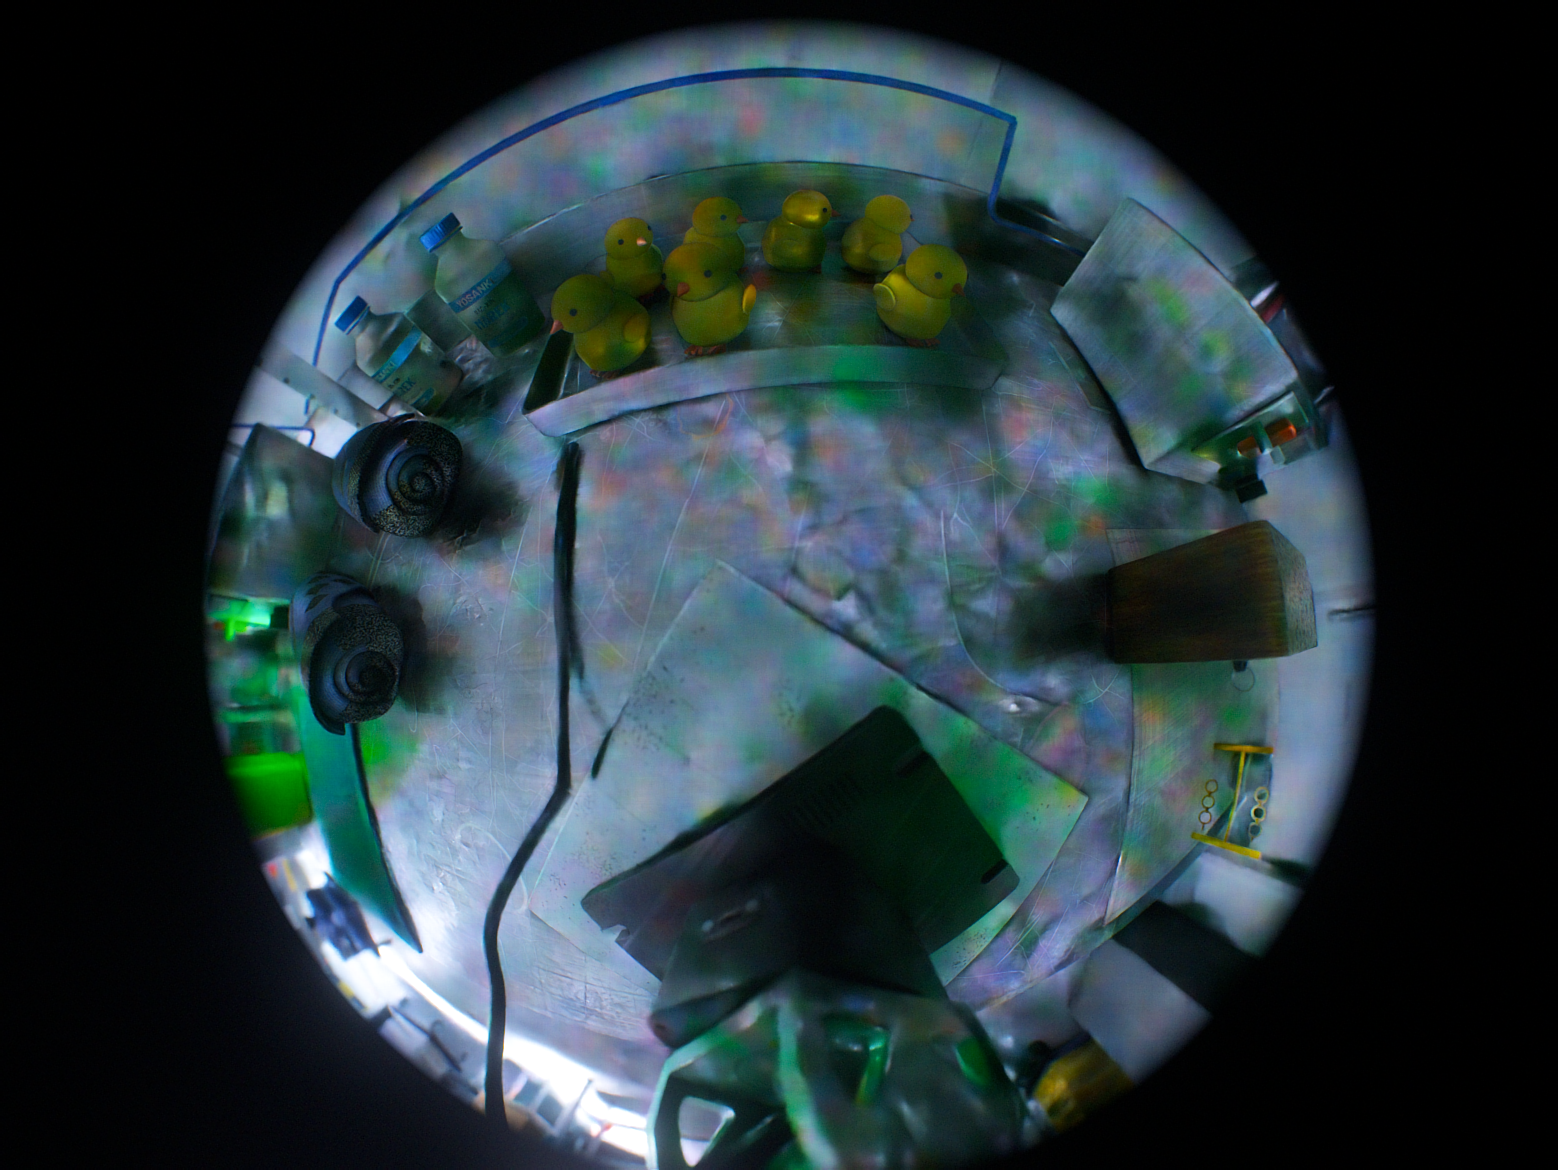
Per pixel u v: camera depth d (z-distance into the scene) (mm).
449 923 101
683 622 125
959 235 176
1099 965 619
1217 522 157
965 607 141
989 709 134
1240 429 65
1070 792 113
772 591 142
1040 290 195
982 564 144
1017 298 187
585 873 107
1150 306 82
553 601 141
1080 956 102
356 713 90
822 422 155
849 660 123
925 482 150
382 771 119
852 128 97
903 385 160
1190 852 108
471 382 170
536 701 133
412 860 108
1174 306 65
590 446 153
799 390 158
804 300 169
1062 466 155
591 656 137
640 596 141
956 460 152
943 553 145
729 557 144
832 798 107
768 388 158
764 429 154
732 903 87
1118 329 119
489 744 129
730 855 103
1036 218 127
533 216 122
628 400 143
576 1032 643
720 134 100
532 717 132
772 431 153
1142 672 134
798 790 108
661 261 149
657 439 153
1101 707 133
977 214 146
